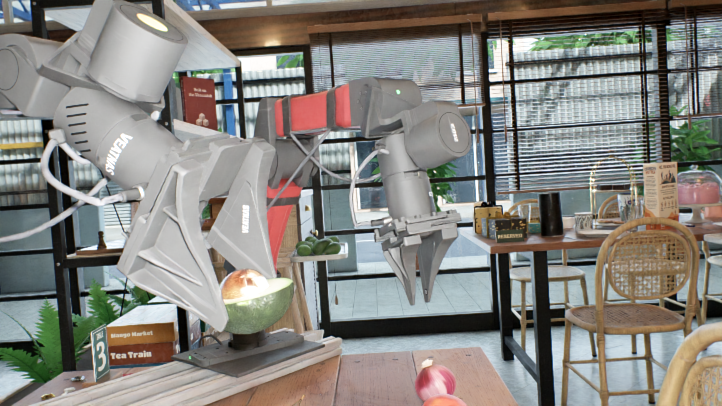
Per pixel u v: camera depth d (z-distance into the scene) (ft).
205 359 3.379
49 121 5.278
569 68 22.587
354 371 3.485
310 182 23.050
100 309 7.294
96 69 1.472
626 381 9.855
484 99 12.876
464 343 12.549
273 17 13.059
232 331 1.498
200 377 3.333
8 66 1.560
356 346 12.839
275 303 1.446
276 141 3.072
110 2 1.485
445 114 2.269
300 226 10.497
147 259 1.403
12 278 23.135
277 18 13.059
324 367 3.592
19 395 6.146
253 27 13.076
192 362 3.460
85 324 6.974
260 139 1.614
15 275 23.128
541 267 8.680
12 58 1.551
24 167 23.168
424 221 2.319
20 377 12.251
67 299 5.374
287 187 3.162
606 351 11.449
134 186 1.438
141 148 1.481
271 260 1.629
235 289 1.484
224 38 13.098
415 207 2.376
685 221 9.933
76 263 5.333
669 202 9.294
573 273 11.529
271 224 3.253
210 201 10.449
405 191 2.388
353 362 3.654
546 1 12.944
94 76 1.477
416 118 2.338
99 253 5.528
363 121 2.449
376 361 3.644
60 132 1.531
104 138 1.497
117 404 2.988
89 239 23.015
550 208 9.108
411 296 2.498
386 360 3.651
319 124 2.785
